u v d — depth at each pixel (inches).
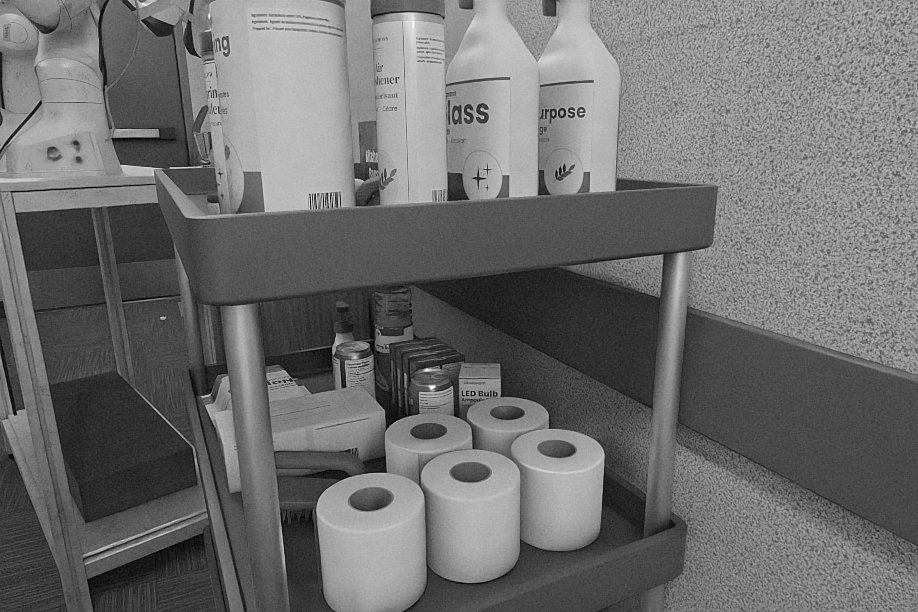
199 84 150.12
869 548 22.17
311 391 46.07
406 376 38.65
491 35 20.95
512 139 20.98
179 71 147.23
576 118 22.45
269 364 48.37
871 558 22.15
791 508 24.82
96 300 151.98
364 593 23.72
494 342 45.28
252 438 17.68
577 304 34.74
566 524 27.55
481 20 21.33
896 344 20.47
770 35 23.04
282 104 18.10
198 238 15.54
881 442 20.71
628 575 25.36
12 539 63.12
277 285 16.41
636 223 21.40
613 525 29.80
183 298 43.60
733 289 25.96
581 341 34.85
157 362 113.11
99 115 50.70
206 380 45.70
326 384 47.35
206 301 15.99
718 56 25.18
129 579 57.15
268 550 18.64
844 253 21.63
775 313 24.34
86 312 146.89
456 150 22.70
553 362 38.72
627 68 29.80
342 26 19.07
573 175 22.99
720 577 28.66
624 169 30.87
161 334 129.47
